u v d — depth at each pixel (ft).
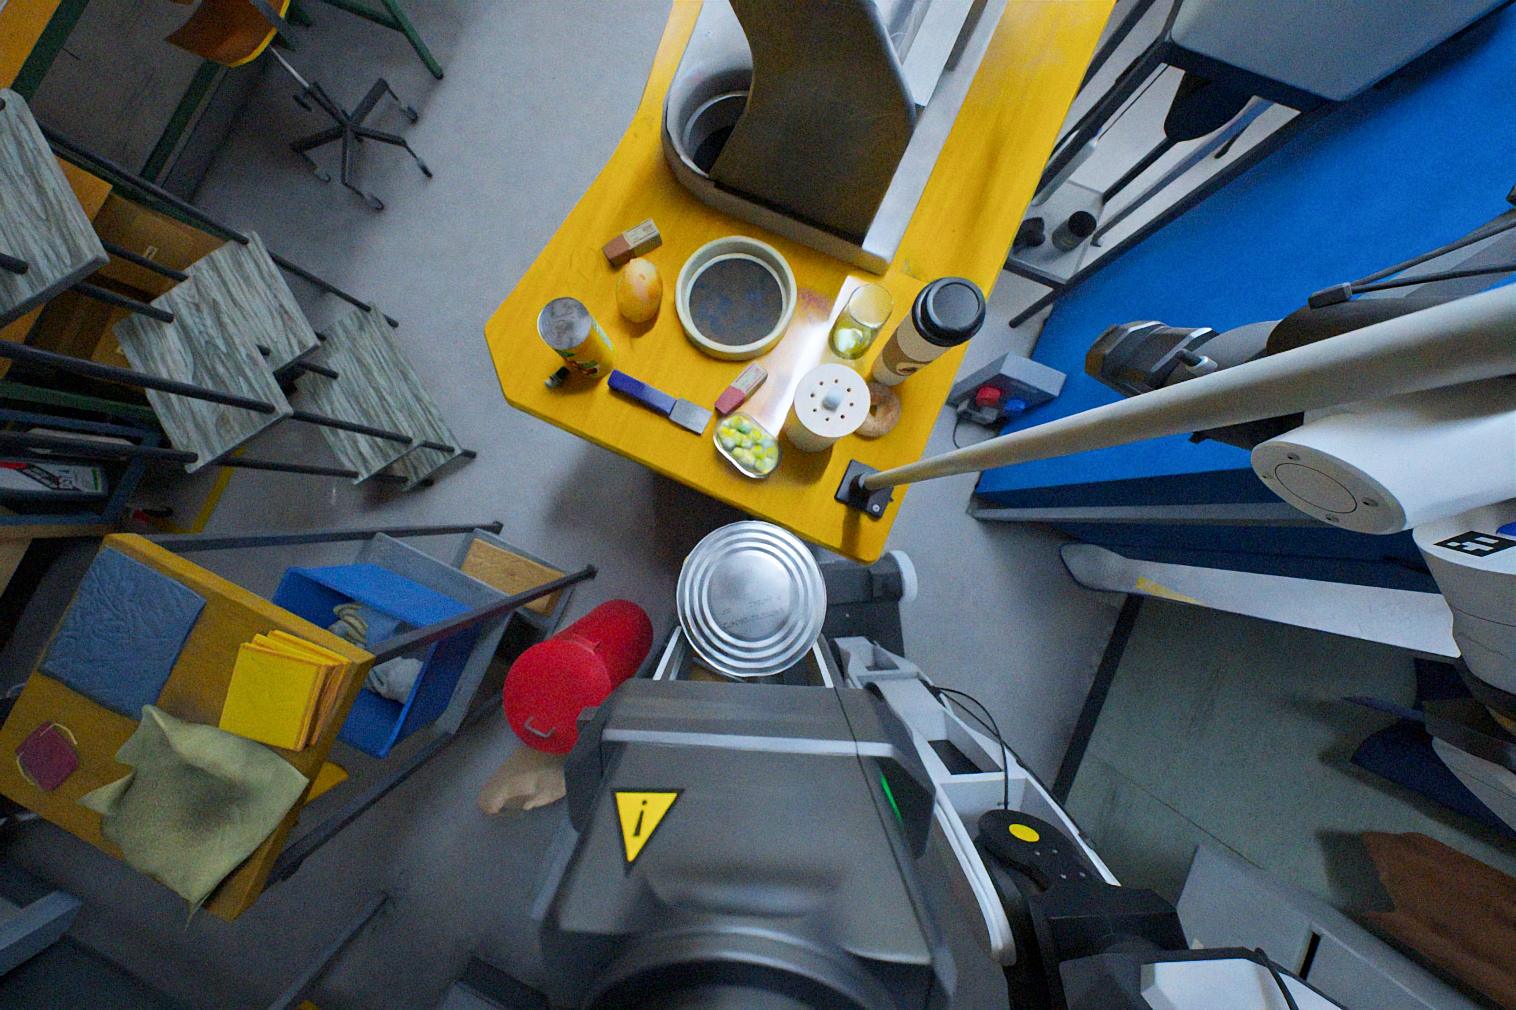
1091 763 4.106
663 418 1.808
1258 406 0.389
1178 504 2.735
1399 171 1.988
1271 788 2.908
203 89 4.814
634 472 4.789
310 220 5.172
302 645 1.755
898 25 1.130
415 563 3.128
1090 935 1.072
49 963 4.587
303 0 5.418
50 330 4.133
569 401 1.829
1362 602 4.417
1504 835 2.096
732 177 1.690
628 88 5.165
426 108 5.237
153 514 4.733
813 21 1.072
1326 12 1.914
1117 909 1.097
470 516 4.815
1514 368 0.268
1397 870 2.210
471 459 4.867
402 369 4.589
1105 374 1.076
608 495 4.779
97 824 1.756
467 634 2.884
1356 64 2.019
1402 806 2.399
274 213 5.196
